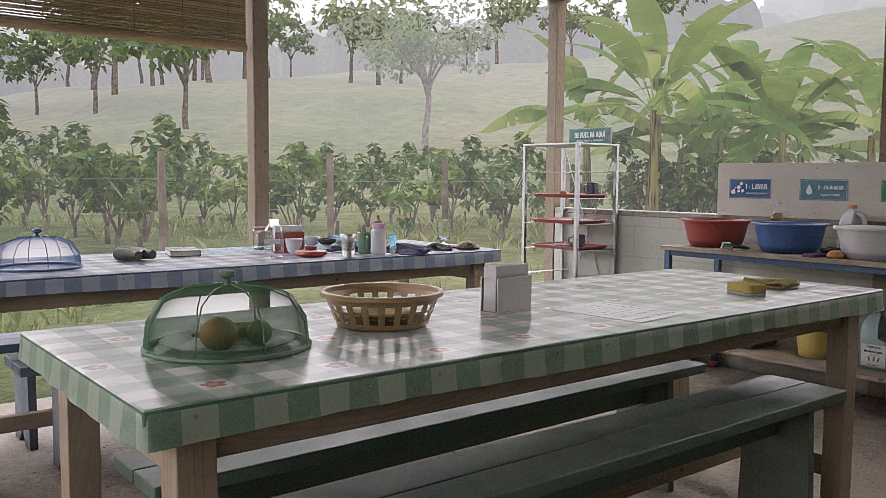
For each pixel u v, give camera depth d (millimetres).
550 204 6065
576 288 2701
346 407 1472
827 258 3943
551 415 2726
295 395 1407
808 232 4115
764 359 4222
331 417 1537
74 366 1542
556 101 5983
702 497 2929
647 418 2333
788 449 2638
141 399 1314
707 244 4505
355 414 1569
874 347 3936
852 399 2758
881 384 4293
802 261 4041
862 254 3853
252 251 3936
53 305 2962
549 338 1847
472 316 2134
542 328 1970
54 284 2893
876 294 2712
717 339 2162
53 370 1638
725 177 4914
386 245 4055
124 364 1557
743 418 2341
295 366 1553
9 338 3406
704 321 2130
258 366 1550
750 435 2566
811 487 2603
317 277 3619
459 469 1911
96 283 2979
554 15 5953
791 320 2385
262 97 4575
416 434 2222
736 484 3057
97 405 1419
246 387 1395
